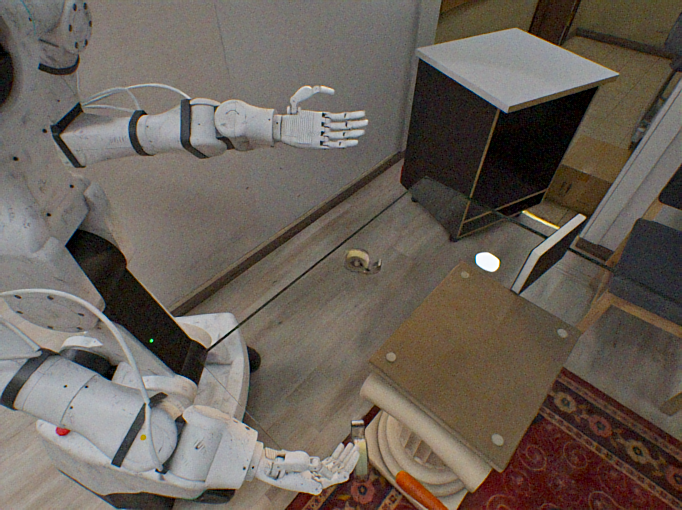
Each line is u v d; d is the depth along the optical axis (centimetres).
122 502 122.7
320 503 131.7
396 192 242.5
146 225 143.3
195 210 156.7
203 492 114.9
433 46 179.9
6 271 65.1
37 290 52.2
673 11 361.6
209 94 135.4
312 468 55.5
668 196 147.4
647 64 372.5
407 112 238.3
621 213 187.6
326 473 56.2
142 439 52.8
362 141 221.2
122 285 85.5
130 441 52.3
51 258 63.6
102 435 52.3
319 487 57.6
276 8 137.8
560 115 189.5
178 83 125.3
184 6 114.9
